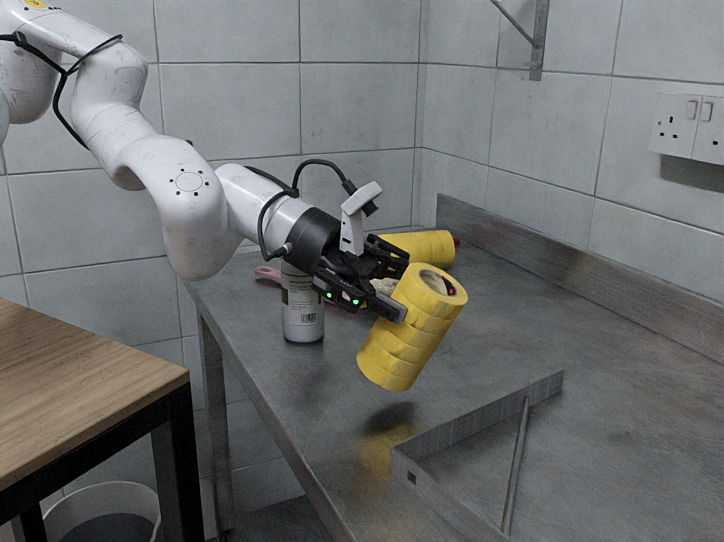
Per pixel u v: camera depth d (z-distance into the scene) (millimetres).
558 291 1068
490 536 505
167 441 732
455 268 1172
